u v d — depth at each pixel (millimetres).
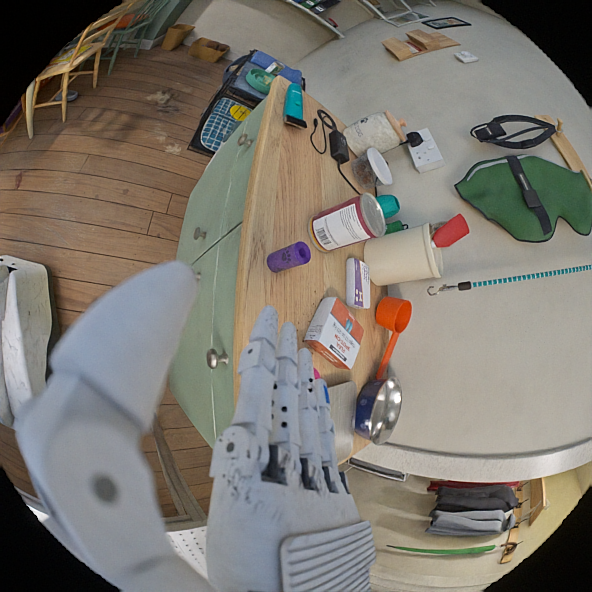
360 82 678
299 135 380
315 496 52
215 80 1079
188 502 283
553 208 180
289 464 59
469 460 288
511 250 316
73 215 542
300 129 386
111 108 546
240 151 456
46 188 374
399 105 534
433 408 413
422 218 496
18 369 157
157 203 877
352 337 358
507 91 187
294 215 341
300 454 81
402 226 497
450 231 409
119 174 706
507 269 324
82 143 481
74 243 562
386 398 480
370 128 453
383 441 391
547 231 206
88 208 603
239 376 254
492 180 305
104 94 453
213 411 373
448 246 427
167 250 918
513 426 244
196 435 882
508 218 279
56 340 425
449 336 420
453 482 881
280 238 315
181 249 778
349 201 303
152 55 578
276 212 315
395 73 526
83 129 450
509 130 253
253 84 666
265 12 567
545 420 177
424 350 461
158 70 691
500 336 325
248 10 504
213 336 388
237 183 414
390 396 474
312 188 383
